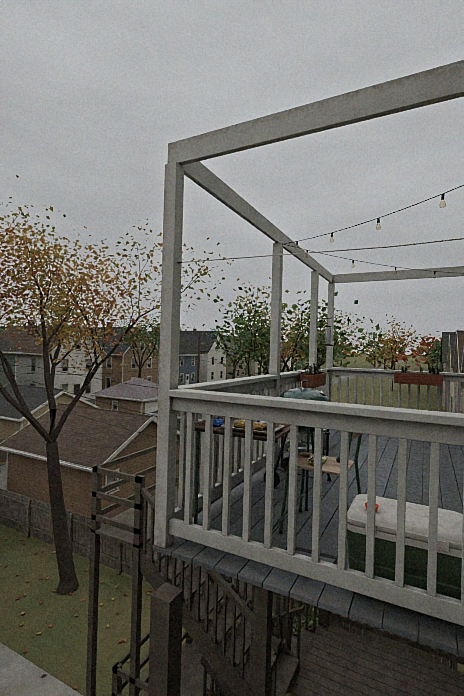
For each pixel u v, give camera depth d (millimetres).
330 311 6069
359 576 1742
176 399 2238
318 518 1836
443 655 5305
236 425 2209
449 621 1574
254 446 3489
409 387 5540
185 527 2193
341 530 1785
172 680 2243
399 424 1674
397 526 1673
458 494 3229
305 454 2627
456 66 1596
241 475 3197
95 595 5680
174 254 2243
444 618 1582
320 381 4658
